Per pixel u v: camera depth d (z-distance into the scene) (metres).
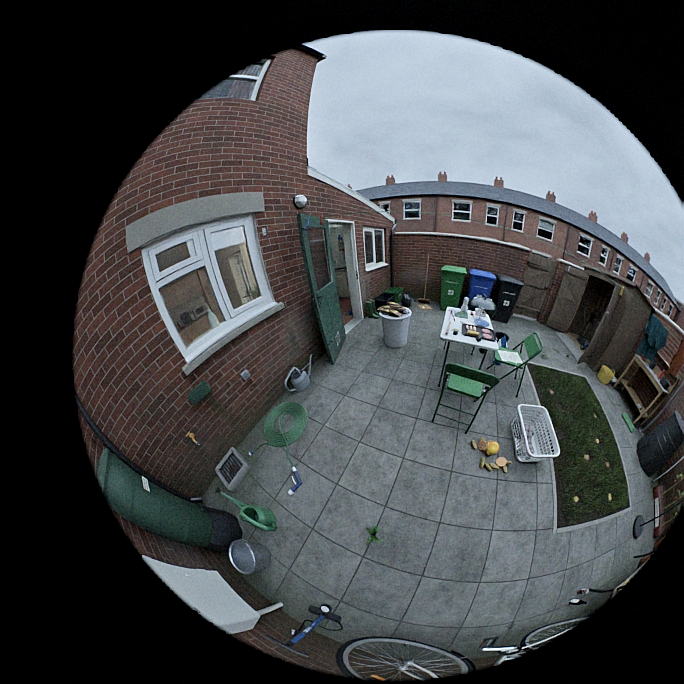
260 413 1.521
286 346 1.798
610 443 0.882
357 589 0.425
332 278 2.158
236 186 0.580
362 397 1.868
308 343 2.161
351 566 0.578
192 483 0.566
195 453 0.701
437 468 1.221
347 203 1.989
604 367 1.670
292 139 0.670
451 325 1.744
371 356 2.480
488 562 0.526
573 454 1.004
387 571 0.564
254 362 1.399
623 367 1.520
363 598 0.364
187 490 0.479
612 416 1.166
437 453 1.333
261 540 0.567
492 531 0.725
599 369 1.905
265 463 1.139
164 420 0.462
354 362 2.372
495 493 0.973
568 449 1.074
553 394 1.668
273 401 1.703
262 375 1.518
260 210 0.926
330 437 1.455
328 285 2.024
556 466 0.996
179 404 0.626
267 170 0.729
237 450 1.154
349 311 3.910
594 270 1.840
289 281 1.605
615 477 0.538
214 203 0.497
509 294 3.008
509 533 0.672
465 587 0.395
